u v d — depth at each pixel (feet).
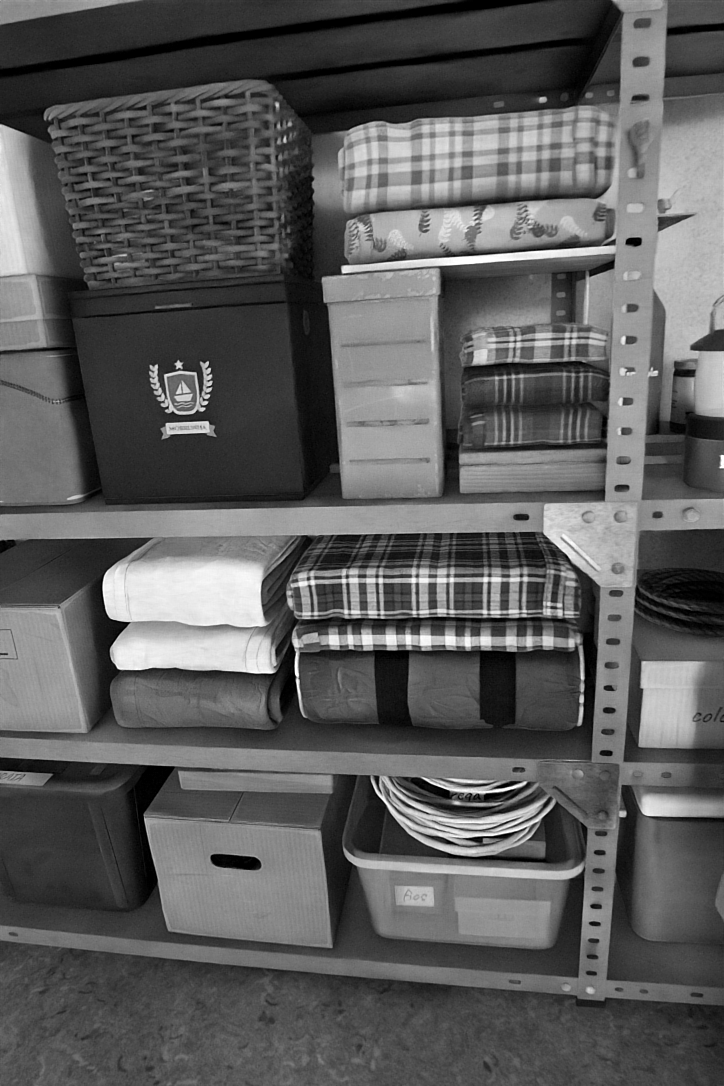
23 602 3.215
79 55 2.939
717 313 4.496
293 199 2.849
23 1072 3.196
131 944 3.715
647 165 2.202
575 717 3.017
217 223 2.663
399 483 2.777
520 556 3.011
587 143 2.406
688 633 3.053
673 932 3.436
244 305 2.654
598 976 3.286
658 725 2.939
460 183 2.513
